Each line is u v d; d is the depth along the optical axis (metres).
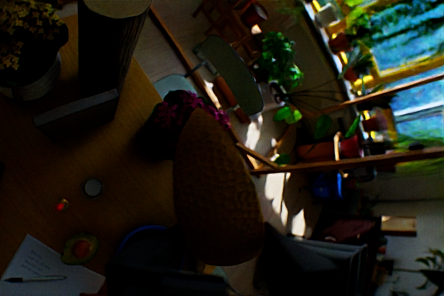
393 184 1.960
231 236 0.121
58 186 0.327
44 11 0.207
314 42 1.674
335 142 1.703
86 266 0.323
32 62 0.211
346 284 0.888
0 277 0.206
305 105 2.183
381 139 1.733
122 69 0.322
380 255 1.553
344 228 1.968
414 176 1.699
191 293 0.059
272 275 0.107
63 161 0.343
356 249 1.150
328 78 1.800
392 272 1.368
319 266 0.074
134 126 0.460
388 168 1.726
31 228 0.273
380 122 1.614
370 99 1.473
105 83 0.343
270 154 1.866
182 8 1.585
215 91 1.635
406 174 1.737
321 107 2.050
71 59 0.379
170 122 0.316
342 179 2.008
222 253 0.128
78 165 0.362
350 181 1.914
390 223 1.555
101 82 0.336
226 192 0.119
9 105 0.281
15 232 0.251
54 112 0.236
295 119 1.600
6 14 0.142
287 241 0.106
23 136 0.295
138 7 0.209
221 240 0.122
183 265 0.461
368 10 1.266
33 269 0.253
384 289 1.286
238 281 1.409
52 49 0.240
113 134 0.424
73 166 0.355
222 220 0.119
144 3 0.215
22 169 0.285
